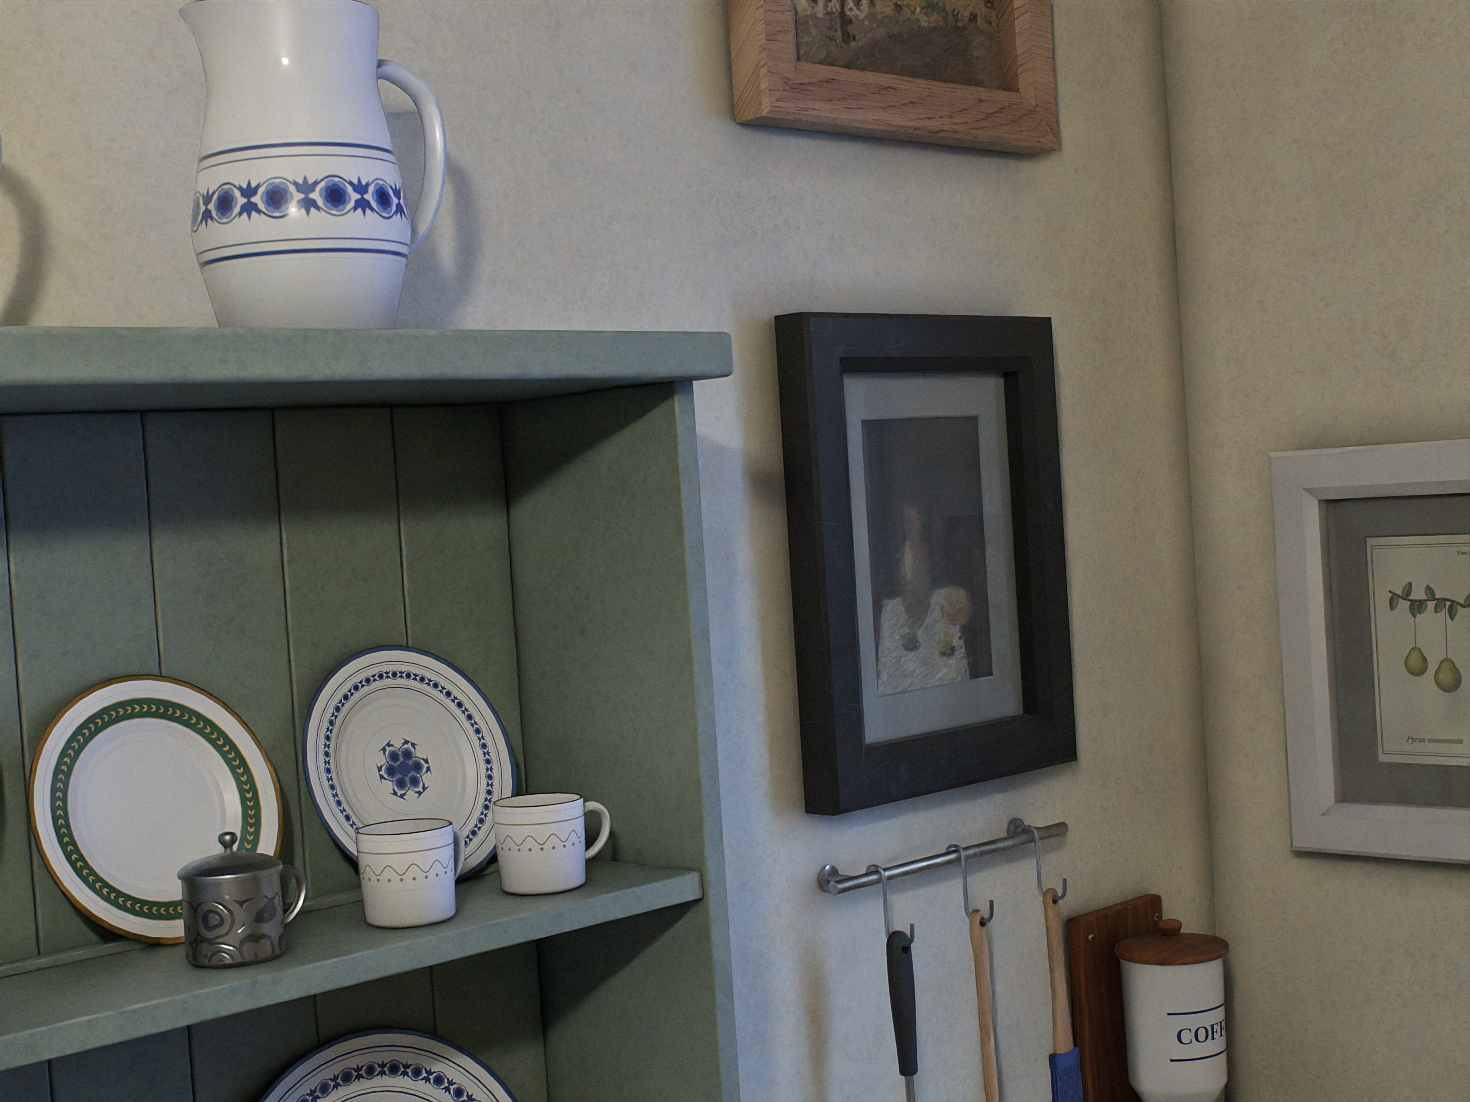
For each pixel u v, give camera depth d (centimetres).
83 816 126.2
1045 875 201.5
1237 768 218.7
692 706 139.5
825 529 174.6
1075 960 203.0
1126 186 213.7
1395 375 202.9
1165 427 217.5
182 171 138.5
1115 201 212.3
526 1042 151.8
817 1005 179.0
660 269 168.3
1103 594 209.2
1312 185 207.9
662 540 140.4
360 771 140.3
